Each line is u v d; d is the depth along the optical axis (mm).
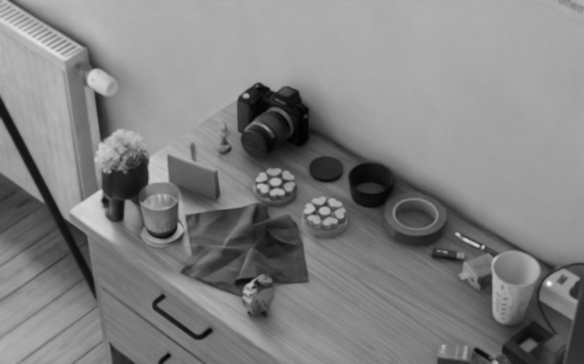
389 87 2346
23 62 3045
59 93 3001
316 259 2289
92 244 2431
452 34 2165
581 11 1948
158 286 2323
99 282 2497
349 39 2353
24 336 3208
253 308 2165
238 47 2599
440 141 2326
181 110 2868
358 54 2357
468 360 2092
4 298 3304
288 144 2516
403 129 2380
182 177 2406
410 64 2275
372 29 2296
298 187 2426
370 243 2320
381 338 2157
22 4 3111
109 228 2341
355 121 2464
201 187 2397
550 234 2254
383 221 2361
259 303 2162
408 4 2200
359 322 2182
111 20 2874
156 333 2429
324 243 2318
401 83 2317
